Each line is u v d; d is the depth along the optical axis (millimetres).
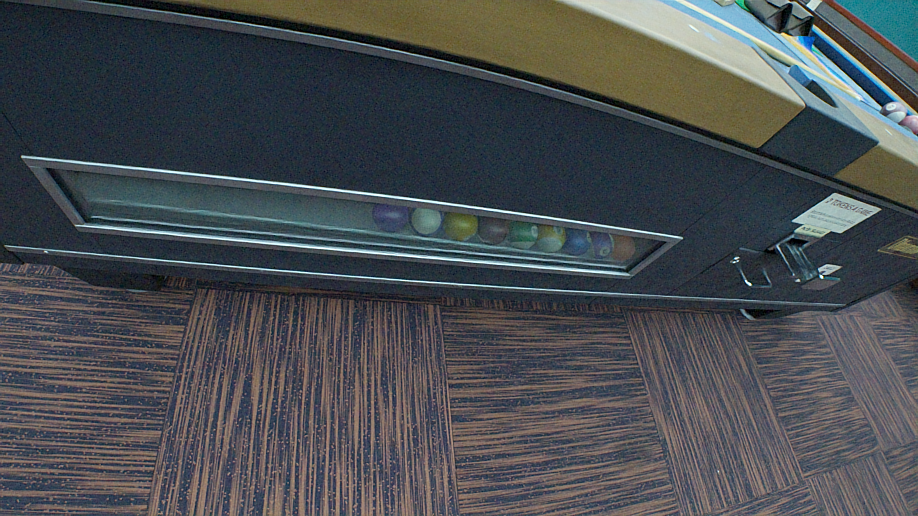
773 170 498
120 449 629
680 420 1037
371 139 408
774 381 1244
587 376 1029
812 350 1415
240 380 770
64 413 625
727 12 811
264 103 354
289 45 308
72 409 633
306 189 461
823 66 928
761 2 942
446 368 927
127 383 692
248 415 738
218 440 695
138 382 700
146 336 751
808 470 1072
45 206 433
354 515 697
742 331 1333
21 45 266
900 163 469
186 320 797
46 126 336
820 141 423
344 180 458
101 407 653
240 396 753
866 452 1196
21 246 499
